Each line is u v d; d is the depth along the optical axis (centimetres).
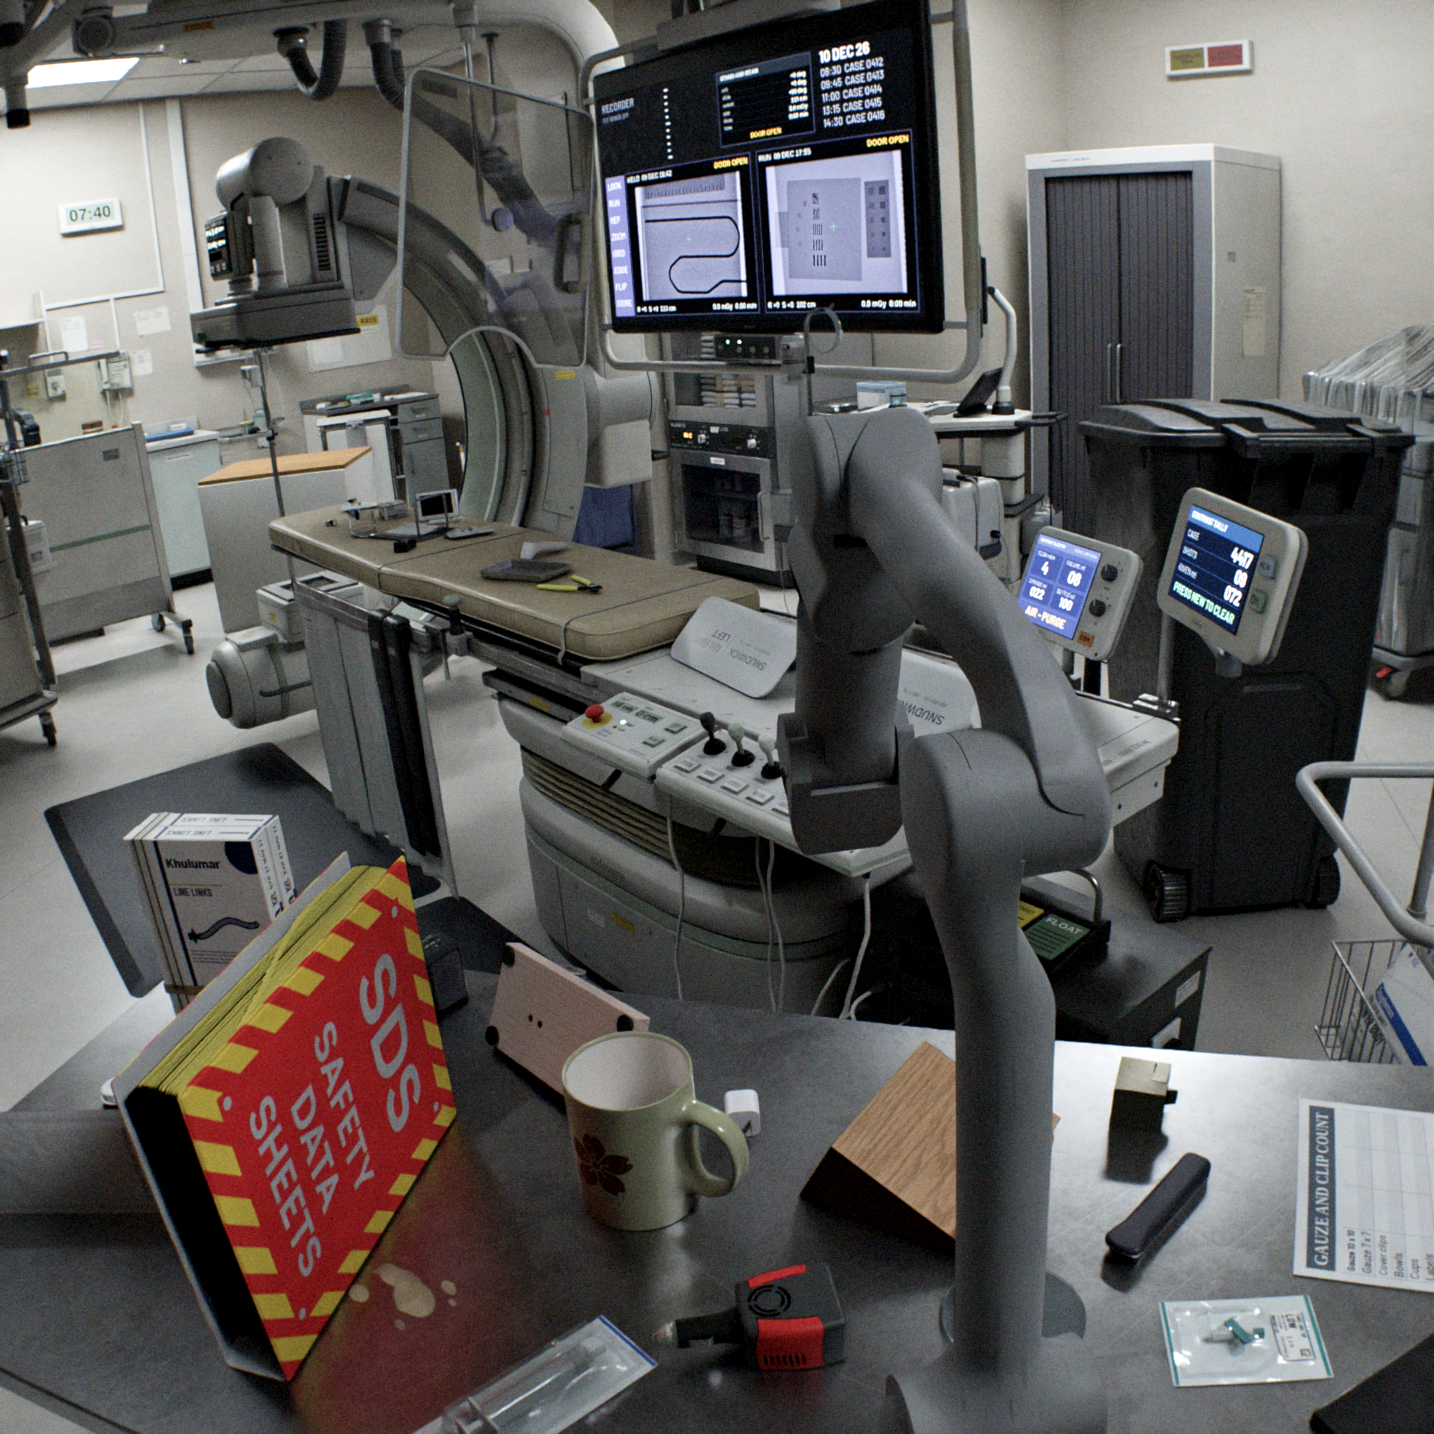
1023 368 546.9
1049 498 439.7
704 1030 111.2
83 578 539.4
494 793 378.9
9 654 428.9
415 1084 93.4
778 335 317.4
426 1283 82.6
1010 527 439.9
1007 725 49.4
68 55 488.5
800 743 77.0
